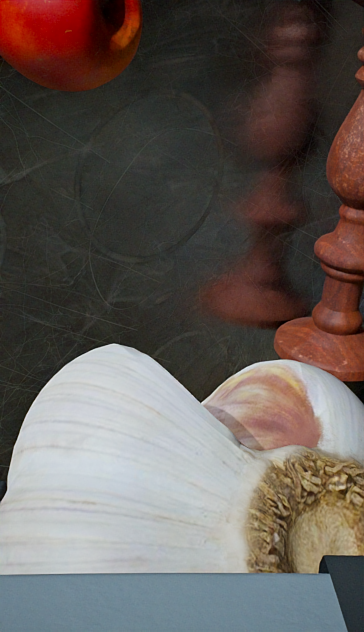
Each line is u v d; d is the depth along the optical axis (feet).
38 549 0.272
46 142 1.341
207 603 0.165
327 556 0.177
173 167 1.510
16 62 1.127
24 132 1.312
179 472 0.287
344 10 1.592
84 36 1.073
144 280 1.583
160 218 1.542
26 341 1.482
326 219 1.813
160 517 0.277
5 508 0.294
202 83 1.470
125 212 1.490
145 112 1.426
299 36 1.555
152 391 0.300
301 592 0.168
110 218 1.476
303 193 1.737
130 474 0.285
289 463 0.303
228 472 0.292
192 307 1.688
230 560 0.278
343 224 1.666
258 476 0.295
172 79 1.431
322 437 0.330
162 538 0.274
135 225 1.515
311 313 1.920
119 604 0.165
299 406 0.348
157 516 0.277
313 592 0.168
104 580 0.173
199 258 1.642
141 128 1.435
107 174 1.434
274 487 0.295
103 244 1.491
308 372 0.364
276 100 1.587
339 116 1.703
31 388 1.534
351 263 1.642
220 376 1.828
